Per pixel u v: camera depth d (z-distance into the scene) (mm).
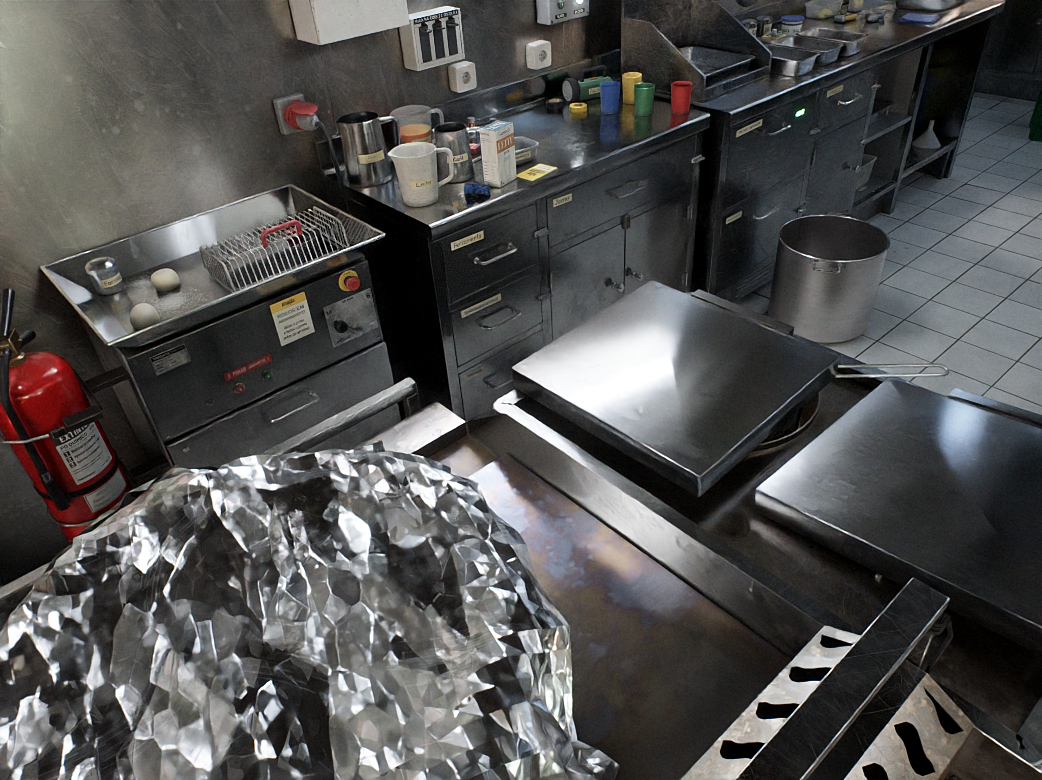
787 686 812
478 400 2514
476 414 2536
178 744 518
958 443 1205
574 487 1167
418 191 2127
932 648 993
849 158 3421
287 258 2020
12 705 544
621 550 1100
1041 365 2876
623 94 2793
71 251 2043
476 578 610
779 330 1439
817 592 1074
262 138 2257
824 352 1376
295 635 585
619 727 888
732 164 2831
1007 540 1025
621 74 2977
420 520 666
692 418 1271
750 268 3242
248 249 2178
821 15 3686
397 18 2230
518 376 1424
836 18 3606
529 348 2576
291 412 2085
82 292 1977
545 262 2451
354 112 2293
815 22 3637
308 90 2289
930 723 764
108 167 2017
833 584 1083
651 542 1073
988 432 1217
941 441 1214
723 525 1184
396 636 577
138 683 559
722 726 882
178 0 1965
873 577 1089
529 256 2391
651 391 1336
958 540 1037
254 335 1975
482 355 2436
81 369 2187
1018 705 925
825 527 1102
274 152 2298
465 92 2663
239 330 1941
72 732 529
